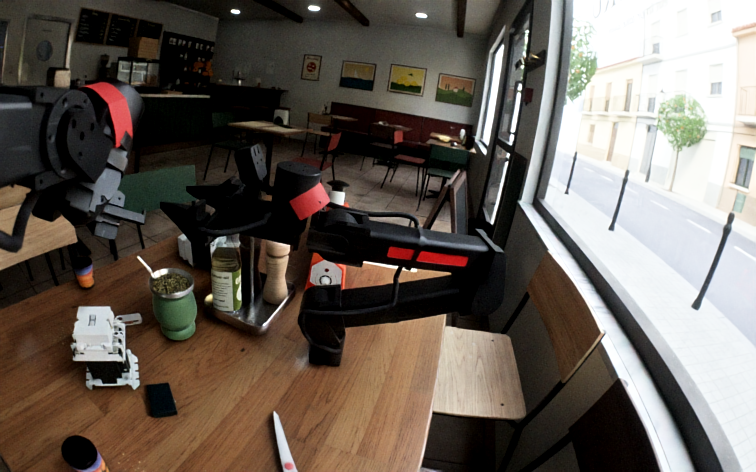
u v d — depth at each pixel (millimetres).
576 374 575
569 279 738
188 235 369
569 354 555
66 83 1481
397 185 4668
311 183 407
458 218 1488
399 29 6512
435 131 6474
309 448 290
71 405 207
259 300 598
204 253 649
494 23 4868
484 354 854
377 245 421
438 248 427
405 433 332
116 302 455
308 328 425
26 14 2871
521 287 1301
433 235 449
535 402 712
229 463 237
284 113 3529
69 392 224
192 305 441
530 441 604
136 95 243
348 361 476
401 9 5357
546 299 811
